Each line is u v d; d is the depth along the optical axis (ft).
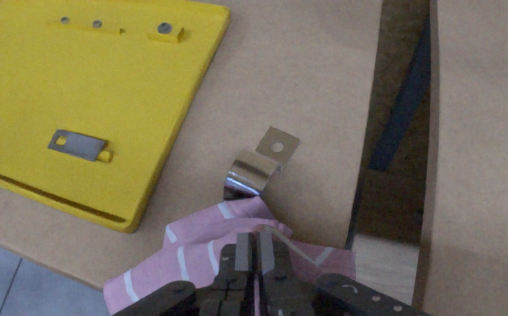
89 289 3.685
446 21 1.290
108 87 1.114
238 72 1.150
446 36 1.249
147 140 1.024
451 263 0.867
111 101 1.088
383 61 2.690
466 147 1.028
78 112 1.070
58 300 3.608
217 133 1.046
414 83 2.428
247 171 0.890
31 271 3.744
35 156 0.999
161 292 0.466
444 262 0.869
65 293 3.650
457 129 1.058
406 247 2.953
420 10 2.259
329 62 1.173
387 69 2.738
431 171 1.048
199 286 0.720
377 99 3.013
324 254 0.869
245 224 0.861
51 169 0.979
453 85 1.139
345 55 1.188
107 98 1.094
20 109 1.080
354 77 1.145
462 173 0.988
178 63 1.156
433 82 1.223
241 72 1.150
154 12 1.276
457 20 1.297
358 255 2.930
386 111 3.092
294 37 1.224
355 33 1.239
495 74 1.170
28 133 1.036
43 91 1.112
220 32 1.173
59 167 0.982
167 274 0.792
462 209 0.936
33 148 1.011
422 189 3.200
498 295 0.820
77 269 0.859
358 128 1.056
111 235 0.904
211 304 0.416
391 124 2.808
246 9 1.291
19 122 1.056
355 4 1.314
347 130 1.052
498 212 0.929
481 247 0.884
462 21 1.296
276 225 0.850
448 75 1.159
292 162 1.004
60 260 0.868
